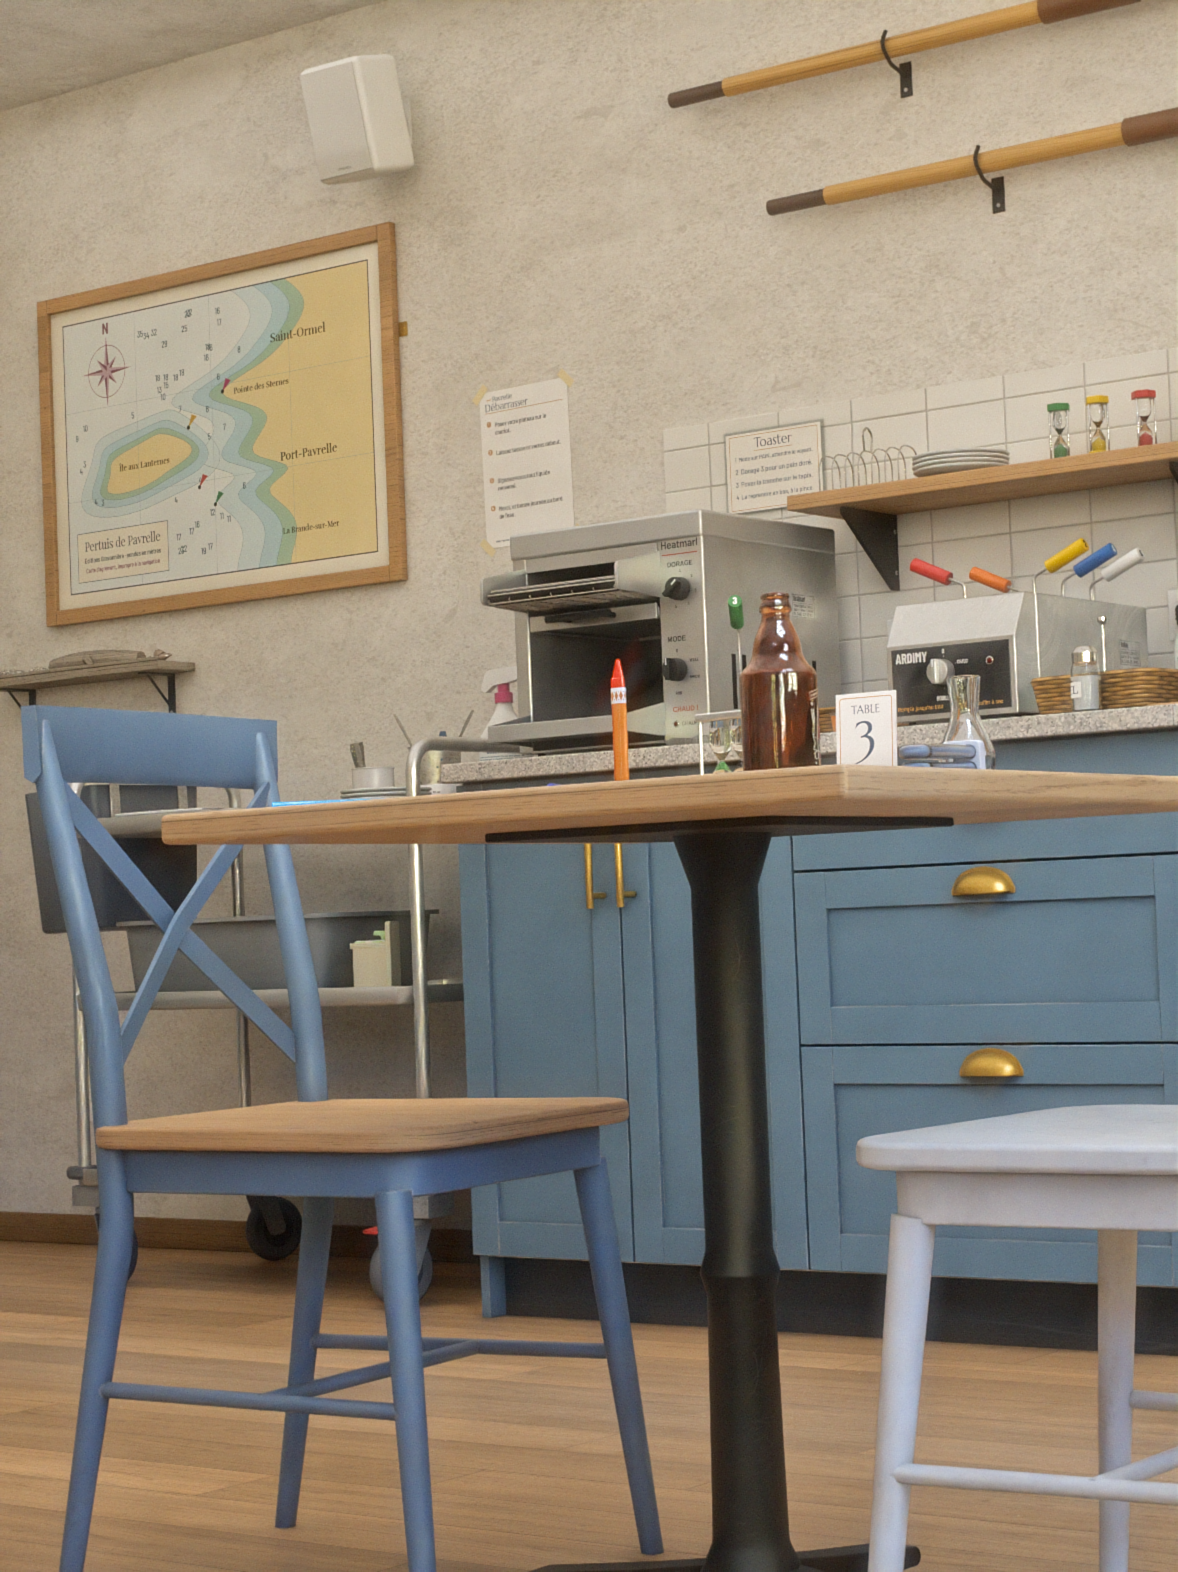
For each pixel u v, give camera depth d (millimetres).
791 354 5230
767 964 4483
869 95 5139
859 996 4394
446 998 5082
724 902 2607
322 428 5885
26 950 6399
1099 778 2467
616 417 5460
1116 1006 4132
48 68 6175
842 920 4413
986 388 4985
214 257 6085
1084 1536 2977
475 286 5667
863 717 2884
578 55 5524
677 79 5387
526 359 5589
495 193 5640
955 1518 3090
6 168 6469
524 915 4777
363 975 5158
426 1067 4991
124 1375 4344
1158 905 4095
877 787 2186
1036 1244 4203
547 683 5006
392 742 5778
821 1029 4424
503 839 2598
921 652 4430
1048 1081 4194
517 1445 3628
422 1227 5012
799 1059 4448
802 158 5221
